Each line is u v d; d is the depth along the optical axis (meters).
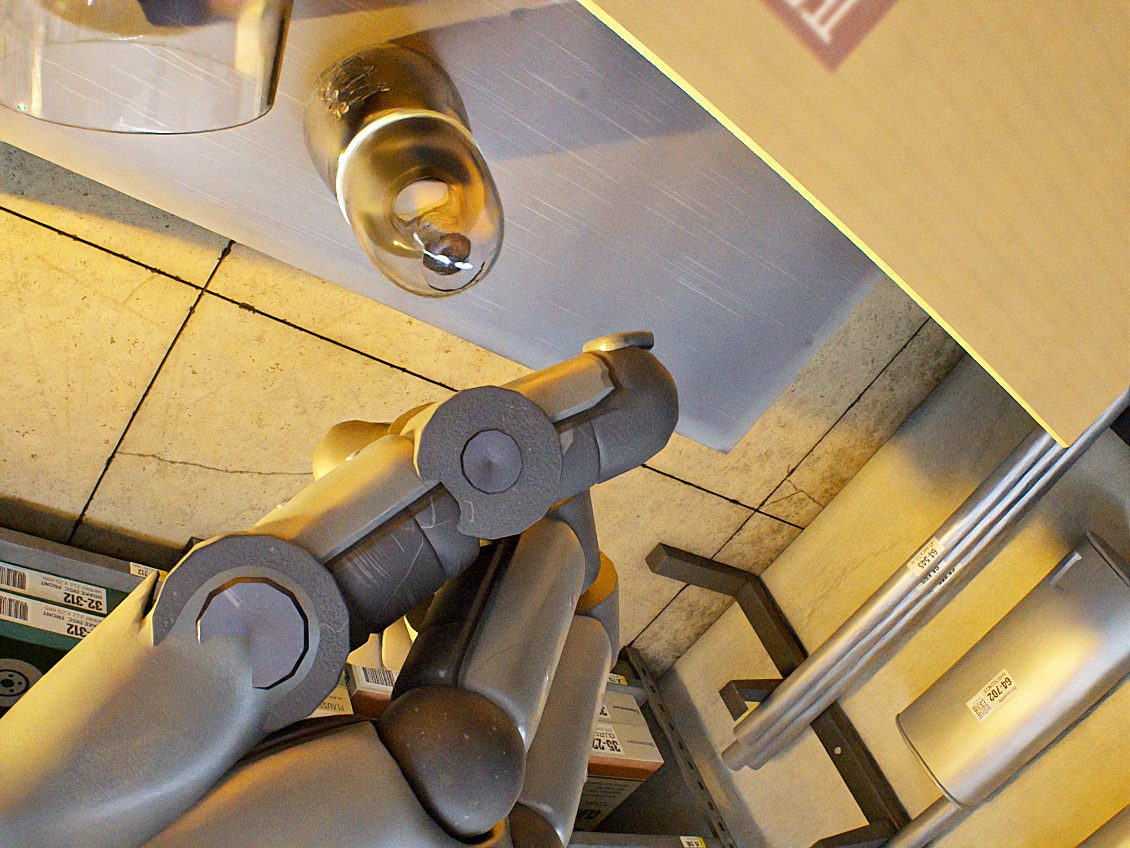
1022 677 1.563
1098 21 0.193
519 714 0.121
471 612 0.128
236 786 0.104
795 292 0.491
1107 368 0.273
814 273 0.487
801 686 1.824
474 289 0.426
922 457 2.034
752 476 2.026
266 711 0.110
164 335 1.384
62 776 0.098
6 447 1.396
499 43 0.362
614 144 0.405
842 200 0.201
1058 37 0.192
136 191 0.347
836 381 1.936
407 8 0.341
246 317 1.415
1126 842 1.354
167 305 1.357
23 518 1.483
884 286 1.821
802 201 0.457
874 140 0.194
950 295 0.230
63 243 1.244
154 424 1.468
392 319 1.506
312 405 1.551
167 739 0.102
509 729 0.117
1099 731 1.589
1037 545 1.787
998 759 1.570
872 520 2.079
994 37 0.187
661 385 0.134
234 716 0.107
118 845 0.098
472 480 0.122
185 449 1.516
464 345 1.582
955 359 2.025
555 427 0.128
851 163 0.195
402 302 0.418
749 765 1.968
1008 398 1.923
